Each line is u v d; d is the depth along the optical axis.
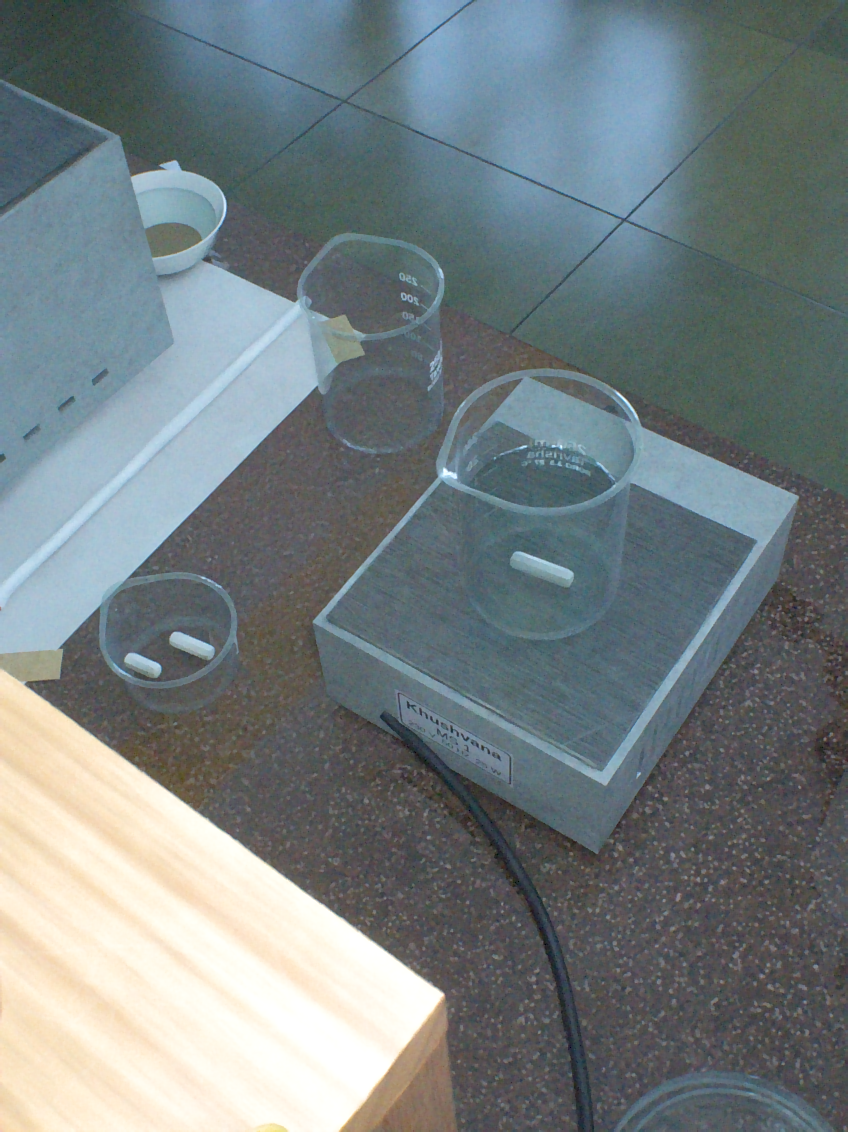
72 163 0.684
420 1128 0.217
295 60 2.578
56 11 2.726
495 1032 0.568
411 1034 0.185
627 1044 0.562
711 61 2.504
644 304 2.127
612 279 2.165
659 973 0.579
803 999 0.569
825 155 2.323
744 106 2.418
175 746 0.658
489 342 0.813
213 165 2.397
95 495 0.745
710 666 0.637
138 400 0.798
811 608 0.686
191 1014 0.189
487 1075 0.557
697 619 0.596
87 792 0.210
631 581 0.610
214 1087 0.182
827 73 2.463
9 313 0.691
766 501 0.637
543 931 0.587
